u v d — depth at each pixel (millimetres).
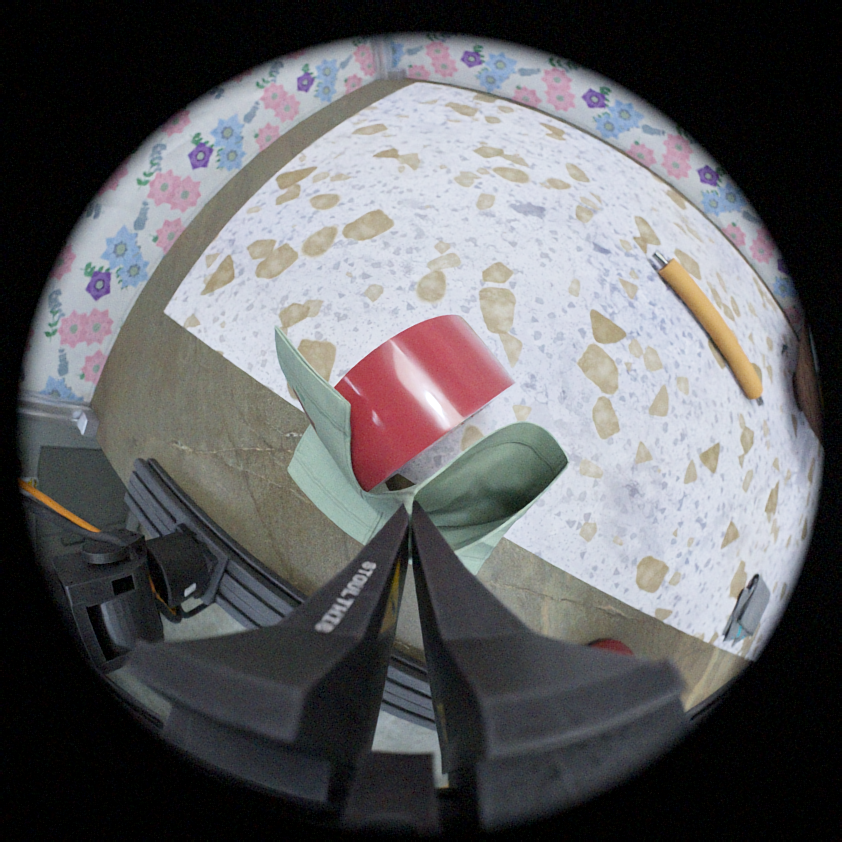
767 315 234
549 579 228
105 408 258
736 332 235
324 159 269
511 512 192
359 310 249
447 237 252
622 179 255
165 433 250
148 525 213
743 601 200
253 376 249
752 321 235
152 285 268
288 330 251
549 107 259
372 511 232
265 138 265
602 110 209
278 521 240
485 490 181
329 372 246
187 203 247
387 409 124
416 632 229
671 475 228
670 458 230
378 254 253
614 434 234
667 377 235
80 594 65
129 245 206
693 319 238
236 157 255
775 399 225
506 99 276
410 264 251
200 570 183
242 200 271
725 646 202
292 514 240
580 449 234
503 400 239
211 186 260
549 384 239
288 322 251
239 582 211
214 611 974
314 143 274
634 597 221
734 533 218
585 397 237
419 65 252
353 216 258
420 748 894
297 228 260
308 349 248
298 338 249
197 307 258
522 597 228
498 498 188
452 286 248
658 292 242
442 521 230
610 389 237
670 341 238
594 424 235
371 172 263
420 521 81
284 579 236
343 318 249
